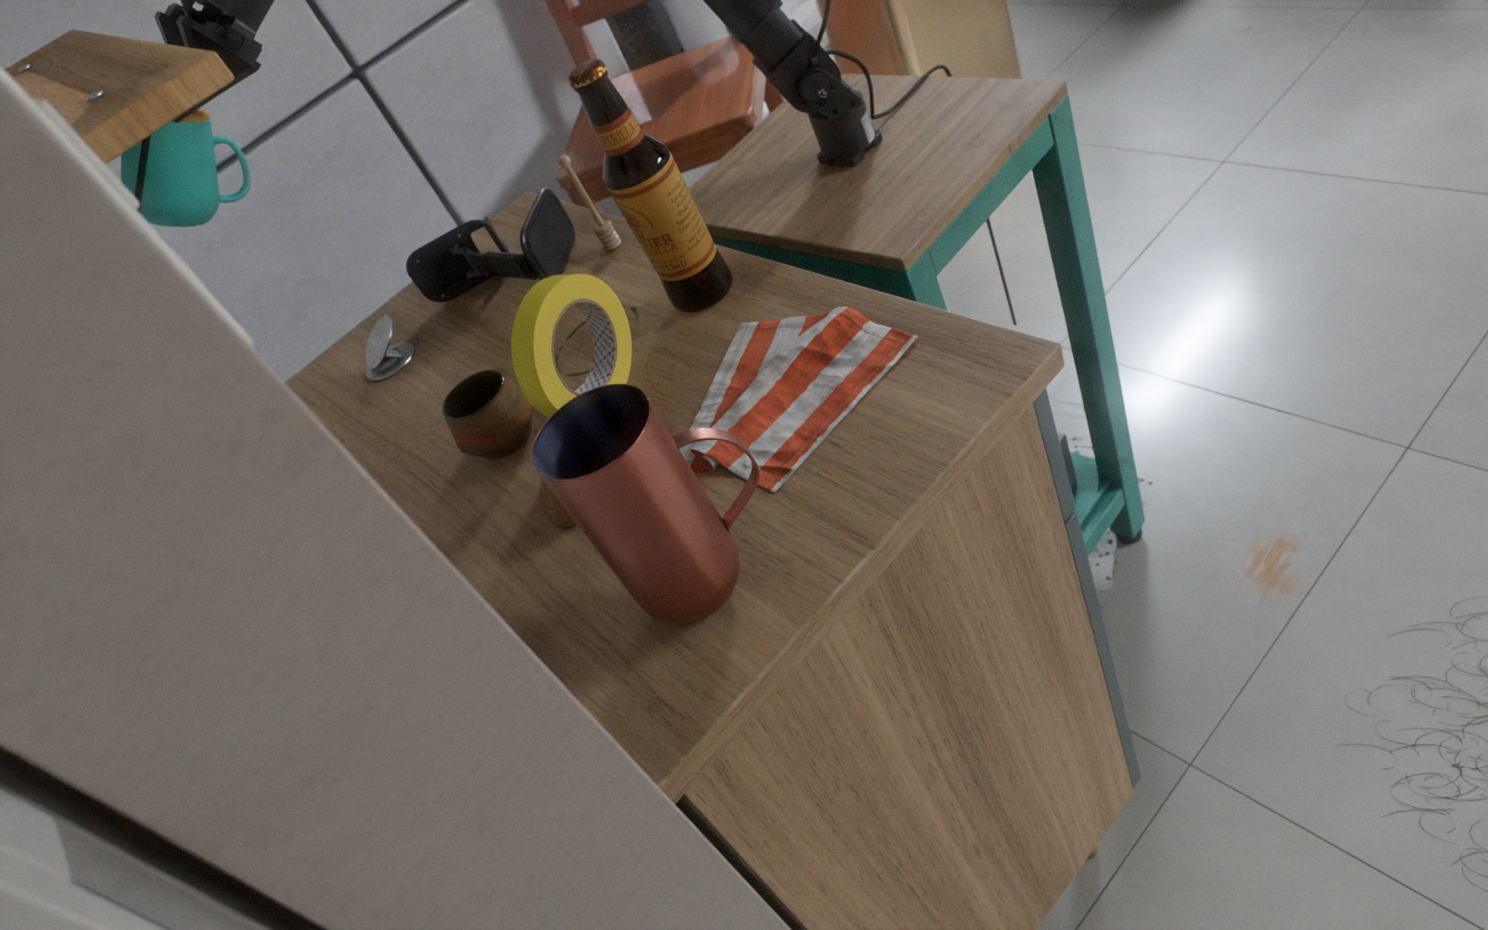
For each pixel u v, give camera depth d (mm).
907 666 743
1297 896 1131
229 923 371
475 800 417
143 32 1911
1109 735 1044
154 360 287
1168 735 1310
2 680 288
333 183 2221
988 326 761
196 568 313
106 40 672
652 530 588
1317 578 1381
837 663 683
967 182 987
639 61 3388
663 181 835
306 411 321
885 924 852
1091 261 1191
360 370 1093
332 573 344
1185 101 2275
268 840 360
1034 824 990
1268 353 1685
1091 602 918
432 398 994
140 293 280
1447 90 1971
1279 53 2267
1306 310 1719
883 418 735
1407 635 1283
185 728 327
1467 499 1379
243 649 332
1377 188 1857
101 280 273
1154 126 2253
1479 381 1498
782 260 1077
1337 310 1693
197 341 293
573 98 2530
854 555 656
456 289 1118
